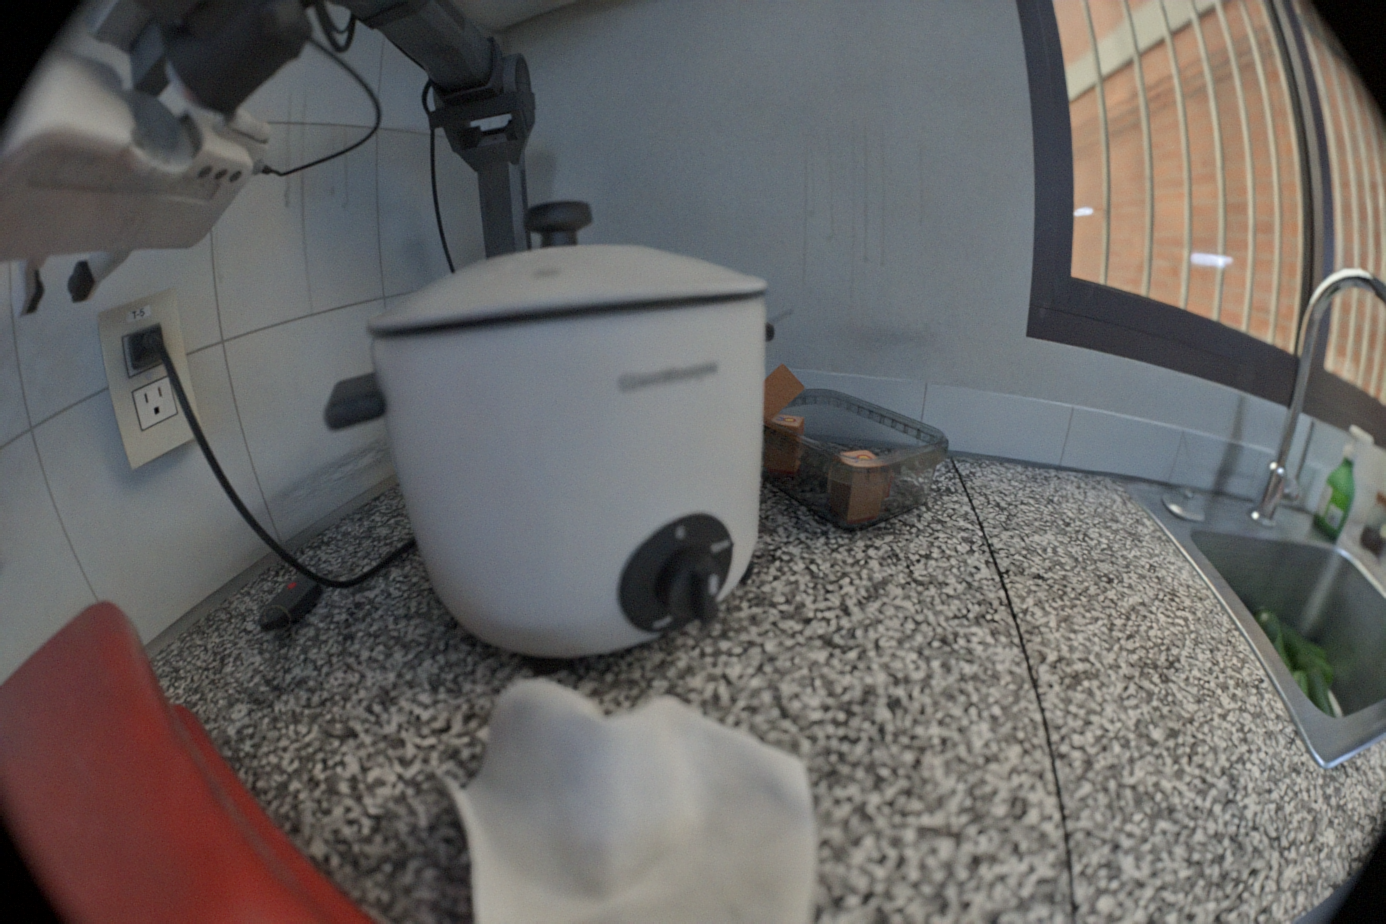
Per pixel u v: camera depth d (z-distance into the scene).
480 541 0.205
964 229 0.426
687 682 0.242
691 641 0.271
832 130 0.425
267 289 0.286
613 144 0.500
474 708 0.217
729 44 0.406
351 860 0.122
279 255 0.289
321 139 0.285
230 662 0.206
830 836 0.155
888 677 0.235
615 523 0.211
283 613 0.245
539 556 0.207
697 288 0.193
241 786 0.108
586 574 0.216
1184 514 0.342
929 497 0.425
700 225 0.518
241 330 0.270
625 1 0.402
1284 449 0.265
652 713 0.168
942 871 0.129
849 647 0.260
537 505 0.197
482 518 0.199
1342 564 0.196
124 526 0.174
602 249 0.222
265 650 0.226
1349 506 0.197
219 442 0.265
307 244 0.315
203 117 0.094
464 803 0.130
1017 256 0.416
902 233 0.453
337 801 0.147
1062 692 0.201
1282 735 0.097
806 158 0.448
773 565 0.339
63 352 0.103
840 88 0.398
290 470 0.345
